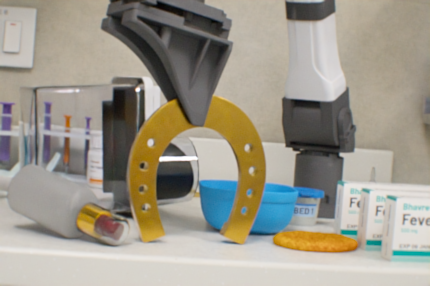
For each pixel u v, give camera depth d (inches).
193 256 30.17
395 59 54.09
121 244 31.46
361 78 53.99
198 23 31.43
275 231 35.76
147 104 37.13
